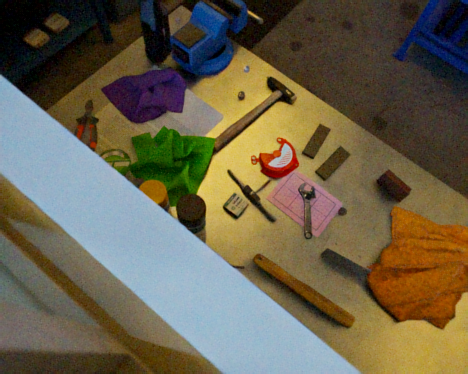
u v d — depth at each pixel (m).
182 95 1.199
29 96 2.219
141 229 0.618
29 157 0.654
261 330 0.571
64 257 0.592
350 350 0.950
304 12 2.637
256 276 1.005
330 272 1.023
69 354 0.291
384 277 1.005
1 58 2.072
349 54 2.517
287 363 0.556
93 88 1.198
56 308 0.519
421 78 2.481
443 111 2.389
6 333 0.217
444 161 2.246
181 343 0.556
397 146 2.264
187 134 1.157
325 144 1.178
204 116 1.186
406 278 0.986
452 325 0.991
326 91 2.385
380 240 1.069
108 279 0.584
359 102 2.370
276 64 2.441
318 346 0.568
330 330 0.965
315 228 1.066
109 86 1.202
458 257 1.013
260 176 1.120
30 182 0.636
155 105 1.159
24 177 0.639
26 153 0.656
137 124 1.158
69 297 0.527
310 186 1.116
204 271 0.599
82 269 0.587
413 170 1.164
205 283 0.592
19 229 0.604
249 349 0.560
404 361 0.949
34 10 2.175
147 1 1.057
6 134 0.667
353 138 1.194
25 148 0.660
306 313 0.977
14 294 0.436
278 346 0.564
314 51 2.506
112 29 2.458
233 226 1.054
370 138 1.198
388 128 2.309
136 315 0.567
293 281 0.967
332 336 0.960
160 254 0.605
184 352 0.552
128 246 0.606
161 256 0.604
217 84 1.238
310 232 1.053
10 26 2.118
